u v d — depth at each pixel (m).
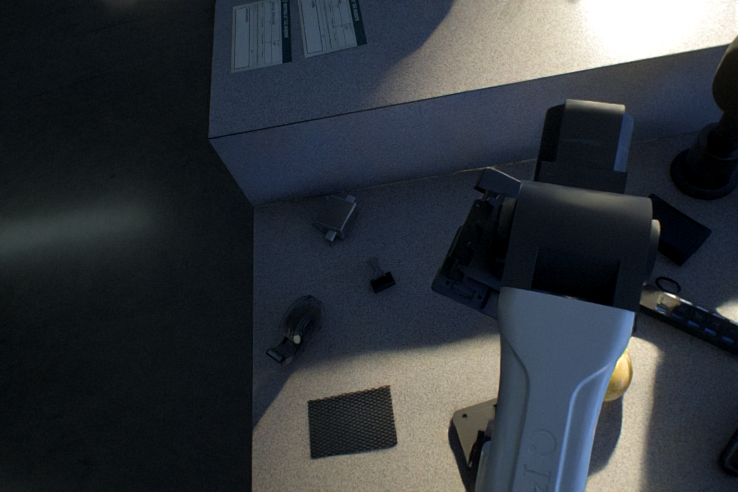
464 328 0.782
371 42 0.809
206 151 2.217
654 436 0.684
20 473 1.741
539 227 0.295
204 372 1.798
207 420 1.725
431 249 0.845
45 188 2.260
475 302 0.482
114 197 2.183
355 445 0.732
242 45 0.846
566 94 0.764
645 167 0.852
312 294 0.842
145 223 2.103
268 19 0.864
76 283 2.029
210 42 2.502
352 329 0.807
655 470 0.668
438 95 0.745
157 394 1.789
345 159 0.843
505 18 0.789
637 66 0.730
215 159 2.191
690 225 0.780
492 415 0.714
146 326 1.905
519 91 0.750
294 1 0.875
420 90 0.754
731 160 0.749
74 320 1.960
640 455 0.677
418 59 0.780
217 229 2.040
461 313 0.793
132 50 2.559
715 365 0.710
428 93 0.750
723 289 0.751
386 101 0.755
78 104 2.453
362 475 0.716
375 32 0.817
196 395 1.767
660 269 0.777
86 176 2.255
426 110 0.766
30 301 2.025
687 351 0.723
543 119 0.805
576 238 0.289
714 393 0.696
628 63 0.724
